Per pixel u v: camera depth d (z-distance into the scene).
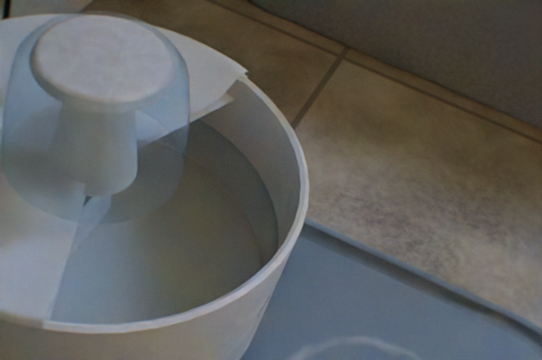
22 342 0.367
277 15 0.701
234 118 0.501
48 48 0.383
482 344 0.520
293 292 0.518
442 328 0.522
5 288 0.369
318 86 0.657
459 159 0.633
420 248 0.567
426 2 0.636
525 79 0.646
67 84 0.370
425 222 0.584
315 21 0.688
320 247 0.546
